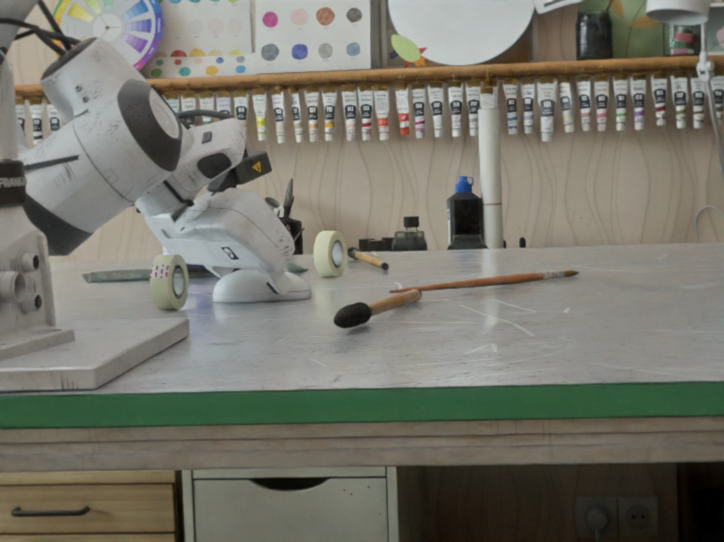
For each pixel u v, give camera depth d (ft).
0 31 5.026
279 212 10.151
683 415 3.427
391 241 10.411
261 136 10.763
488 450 3.509
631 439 3.498
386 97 10.639
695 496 9.570
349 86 10.632
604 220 10.935
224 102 10.765
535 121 10.933
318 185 11.142
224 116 5.449
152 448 3.611
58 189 4.848
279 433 3.554
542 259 6.924
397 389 3.486
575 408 3.449
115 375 3.770
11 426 3.582
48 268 4.127
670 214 10.880
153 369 3.912
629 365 3.681
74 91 4.961
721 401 3.415
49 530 9.032
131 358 3.922
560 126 10.916
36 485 9.021
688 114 10.811
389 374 3.680
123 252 11.342
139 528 8.970
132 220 11.315
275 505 8.875
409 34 10.764
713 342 4.023
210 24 11.129
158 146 4.854
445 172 11.033
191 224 5.381
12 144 4.067
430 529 11.254
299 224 10.885
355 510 8.825
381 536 8.820
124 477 8.941
